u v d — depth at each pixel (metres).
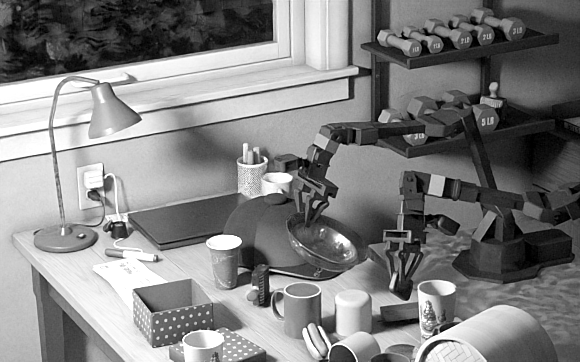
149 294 3.443
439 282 3.308
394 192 4.449
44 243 3.849
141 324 3.389
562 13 4.516
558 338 3.476
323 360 3.256
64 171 3.975
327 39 4.184
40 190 3.962
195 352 3.049
